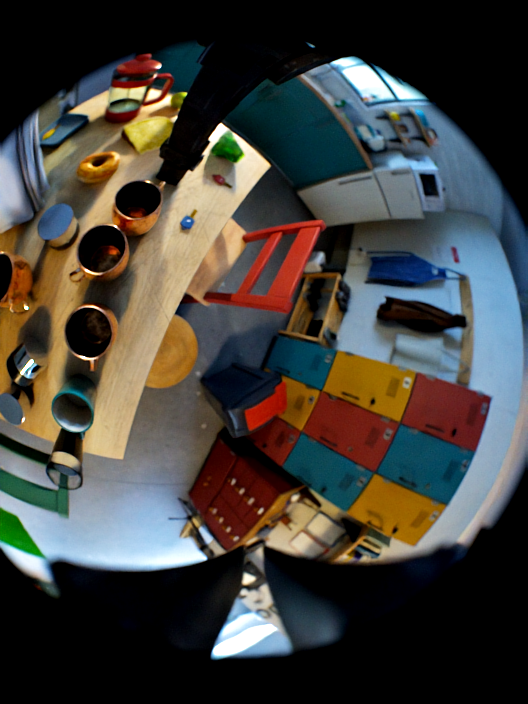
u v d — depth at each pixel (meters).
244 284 0.567
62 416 0.201
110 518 0.943
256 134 0.824
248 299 0.513
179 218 0.314
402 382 0.709
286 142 0.829
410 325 0.959
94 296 0.261
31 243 0.143
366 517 0.509
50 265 0.187
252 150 0.344
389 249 1.232
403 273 1.034
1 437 0.152
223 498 1.140
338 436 0.879
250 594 0.640
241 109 0.559
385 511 0.454
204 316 1.195
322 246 1.822
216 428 1.466
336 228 1.972
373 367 0.873
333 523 0.795
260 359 1.583
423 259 0.877
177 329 0.664
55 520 0.529
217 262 0.689
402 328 1.030
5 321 0.140
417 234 0.971
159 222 0.294
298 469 0.959
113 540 0.942
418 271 0.922
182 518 1.337
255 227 1.254
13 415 0.131
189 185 0.298
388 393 0.754
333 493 0.727
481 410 0.258
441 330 0.728
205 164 0.296
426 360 0.770
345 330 1.430
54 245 0.162
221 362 1.354
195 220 0.335
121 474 1.011
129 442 1.033
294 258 0.471
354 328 1.368
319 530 0.826
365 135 0.442
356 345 1.310
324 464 0.859
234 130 0.840
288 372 1.328
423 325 0.829
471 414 0.309
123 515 1.031
